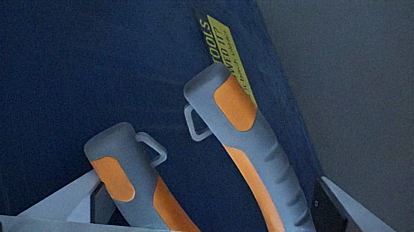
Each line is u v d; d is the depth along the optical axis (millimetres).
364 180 210
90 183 118
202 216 209
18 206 118
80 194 110
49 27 163
